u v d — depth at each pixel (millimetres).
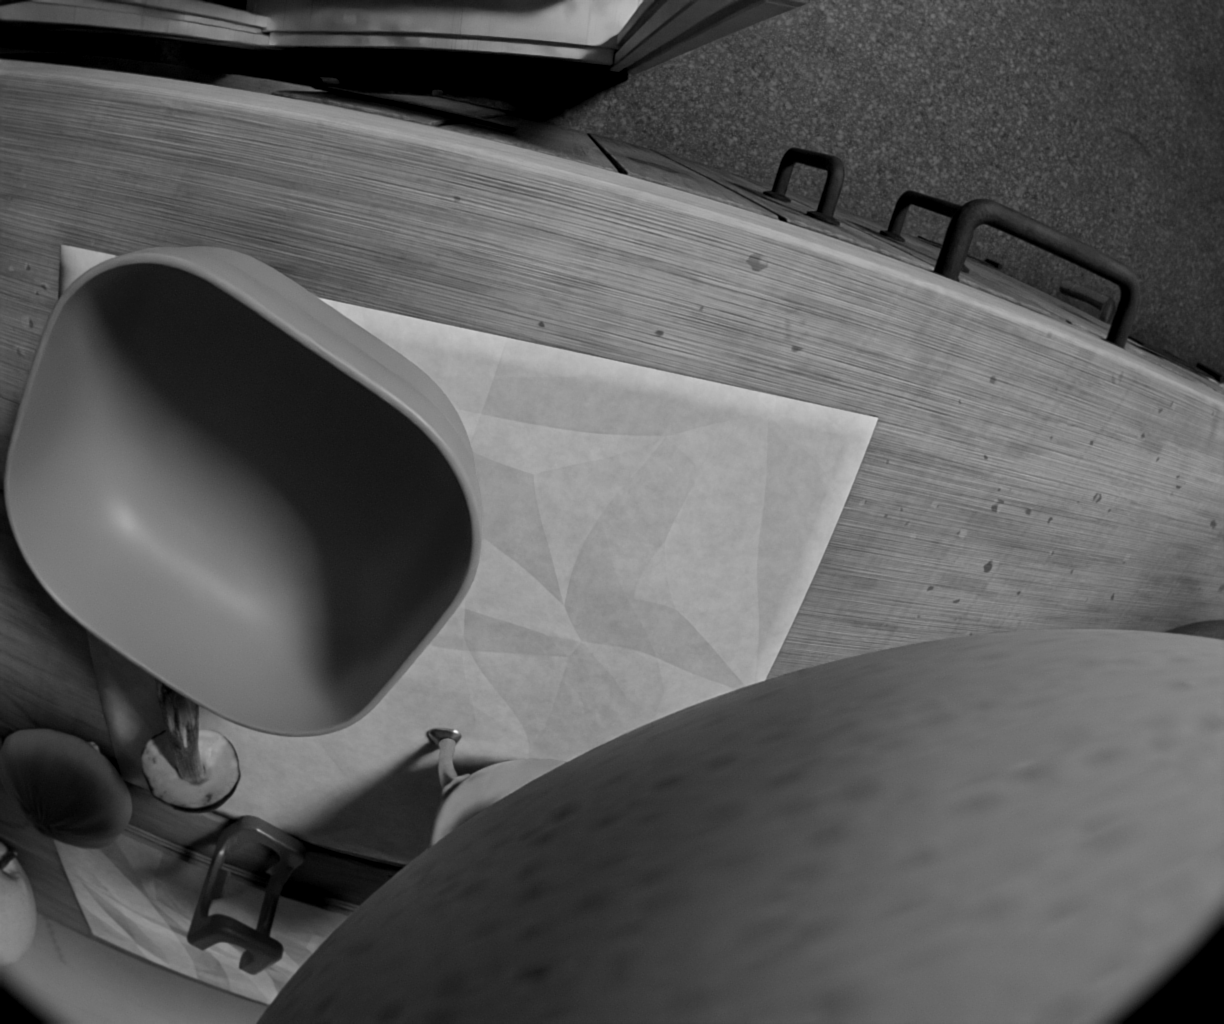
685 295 171
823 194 452
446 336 172
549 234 166
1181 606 213
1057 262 1087
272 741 215
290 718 158
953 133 1020
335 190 161
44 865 263
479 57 980
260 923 208
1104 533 198
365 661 167
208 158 157
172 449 174
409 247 166
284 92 344
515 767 188
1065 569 201
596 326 173
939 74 991
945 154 1031
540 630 199
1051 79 988
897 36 973
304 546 183
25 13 367
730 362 176
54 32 920
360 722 211
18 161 153
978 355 177
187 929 259
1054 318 368
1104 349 180
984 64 984
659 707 210
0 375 172
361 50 970
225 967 274
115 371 158
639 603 197
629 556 192
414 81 988
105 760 214
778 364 176
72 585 149
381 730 212
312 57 969
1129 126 1008
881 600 201
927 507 191
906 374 178
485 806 175
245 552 182
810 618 201
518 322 172
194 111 153
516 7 823
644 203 164
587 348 174
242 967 183
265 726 155
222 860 218
